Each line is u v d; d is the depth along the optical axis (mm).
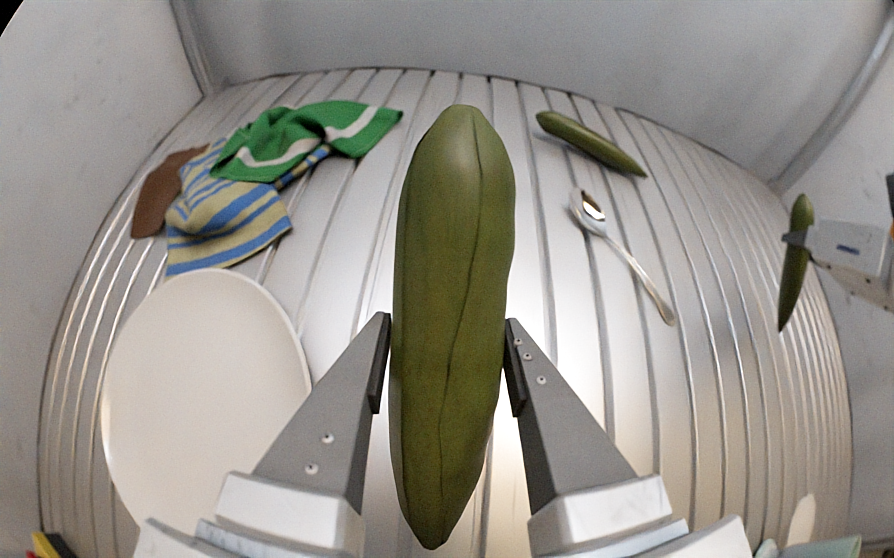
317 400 62
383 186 293
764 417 220
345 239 260
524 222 289
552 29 353
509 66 435
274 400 186
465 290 73
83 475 102
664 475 190
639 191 345
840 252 106
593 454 56
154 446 147
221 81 383
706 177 410
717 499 176
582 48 377
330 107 336
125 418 147
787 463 187
